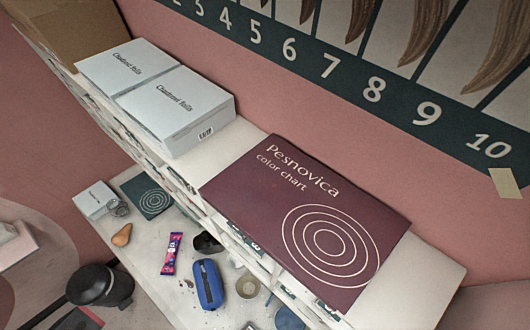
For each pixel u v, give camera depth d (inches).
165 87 18.85
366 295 13.55
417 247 14.98
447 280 14.00
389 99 10.67
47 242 53.26
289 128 17.35
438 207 12.90
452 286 13.84
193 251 45.35
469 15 7.23
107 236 46.60
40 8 19.67
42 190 44.84
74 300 58.93
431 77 8.97
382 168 13.81
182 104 17.88
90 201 47.77
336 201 15.35
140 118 17.11
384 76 10.14
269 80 15.38
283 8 11.22
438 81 8.90
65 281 65.84
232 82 18.36
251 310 40.38
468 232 12.64
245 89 17.82
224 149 18.78
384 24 8.87
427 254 14.76
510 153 8.87
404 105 10.39
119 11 23.40
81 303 58.83
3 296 54.61
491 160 9.47
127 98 18.16
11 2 20.05
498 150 9.07
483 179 10.27
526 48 6.91
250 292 41.66
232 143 19.09
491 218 11.22
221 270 43.66
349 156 15.03
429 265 14.43
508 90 7.75
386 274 14.14
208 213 21.55
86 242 61.77
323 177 16.27
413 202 13.90
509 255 11.90
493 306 12.45
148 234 46.92
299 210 15.01
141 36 23.78
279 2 11.16
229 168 16.55
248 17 12.99
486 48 7.45
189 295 41.45
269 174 16.34
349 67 10.96
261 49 13.92
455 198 11.81
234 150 18.74
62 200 49.11
